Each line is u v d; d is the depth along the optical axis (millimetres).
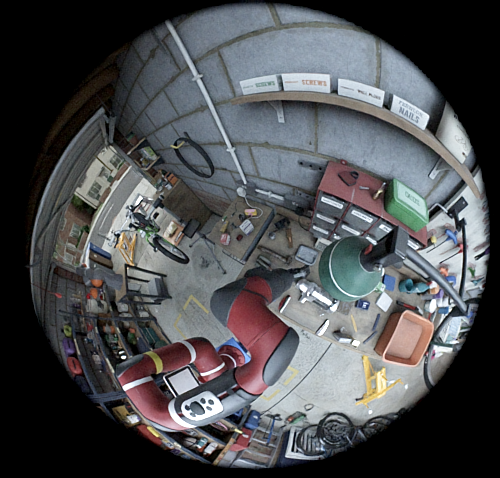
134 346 1087
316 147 376
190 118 493
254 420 602
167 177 1378
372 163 286
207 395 108
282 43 88
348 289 198
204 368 374
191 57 149
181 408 79
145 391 92
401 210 218
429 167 128
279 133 403
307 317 646
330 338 554
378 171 291
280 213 929
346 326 556
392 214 252
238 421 630
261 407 844
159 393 115
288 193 715
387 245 120
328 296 533
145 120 598
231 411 90
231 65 190
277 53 124
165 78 239
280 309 669
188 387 268
